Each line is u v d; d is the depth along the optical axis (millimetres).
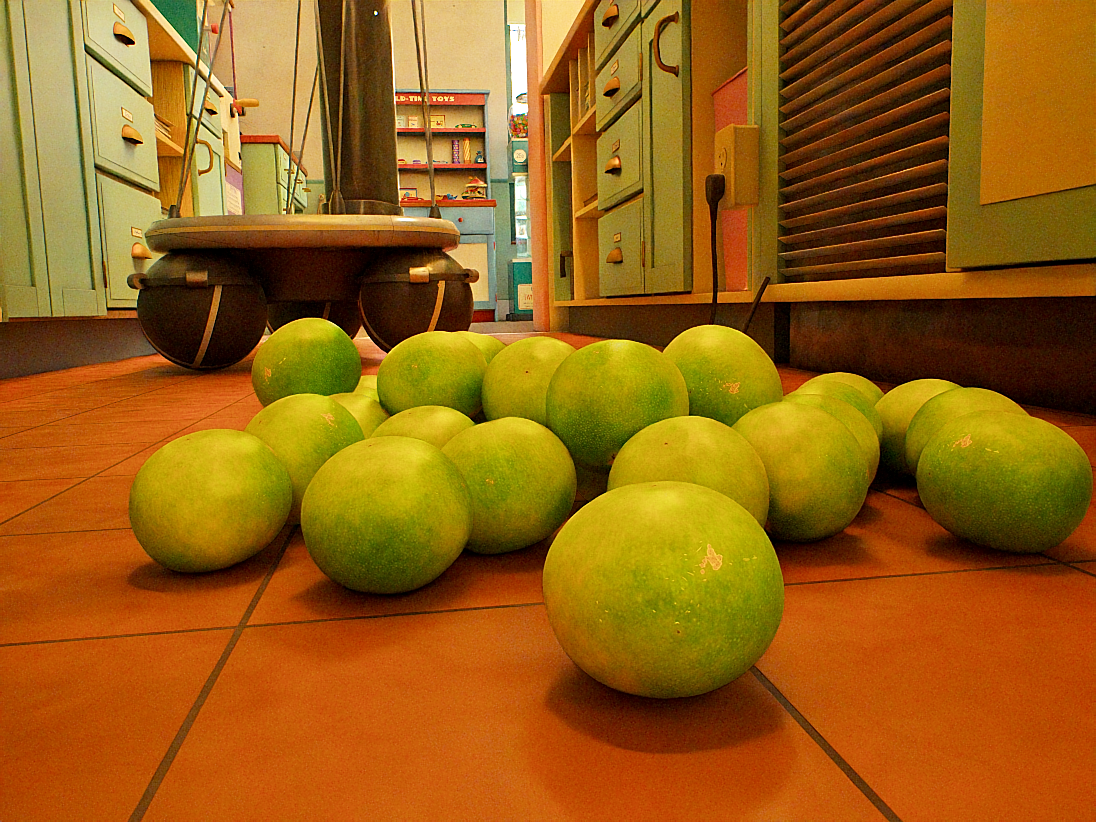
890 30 914
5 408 1012
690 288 1637
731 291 1562
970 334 878
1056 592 299
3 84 1420
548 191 3270
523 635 273
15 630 289
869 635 266
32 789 191
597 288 2849
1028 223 694
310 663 256
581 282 2838
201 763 200
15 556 379
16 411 976
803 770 191
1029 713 214
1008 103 707
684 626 200
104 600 317
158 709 228
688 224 1622
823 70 1066
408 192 5940
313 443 384
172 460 333
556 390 363
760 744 202
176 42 2429
